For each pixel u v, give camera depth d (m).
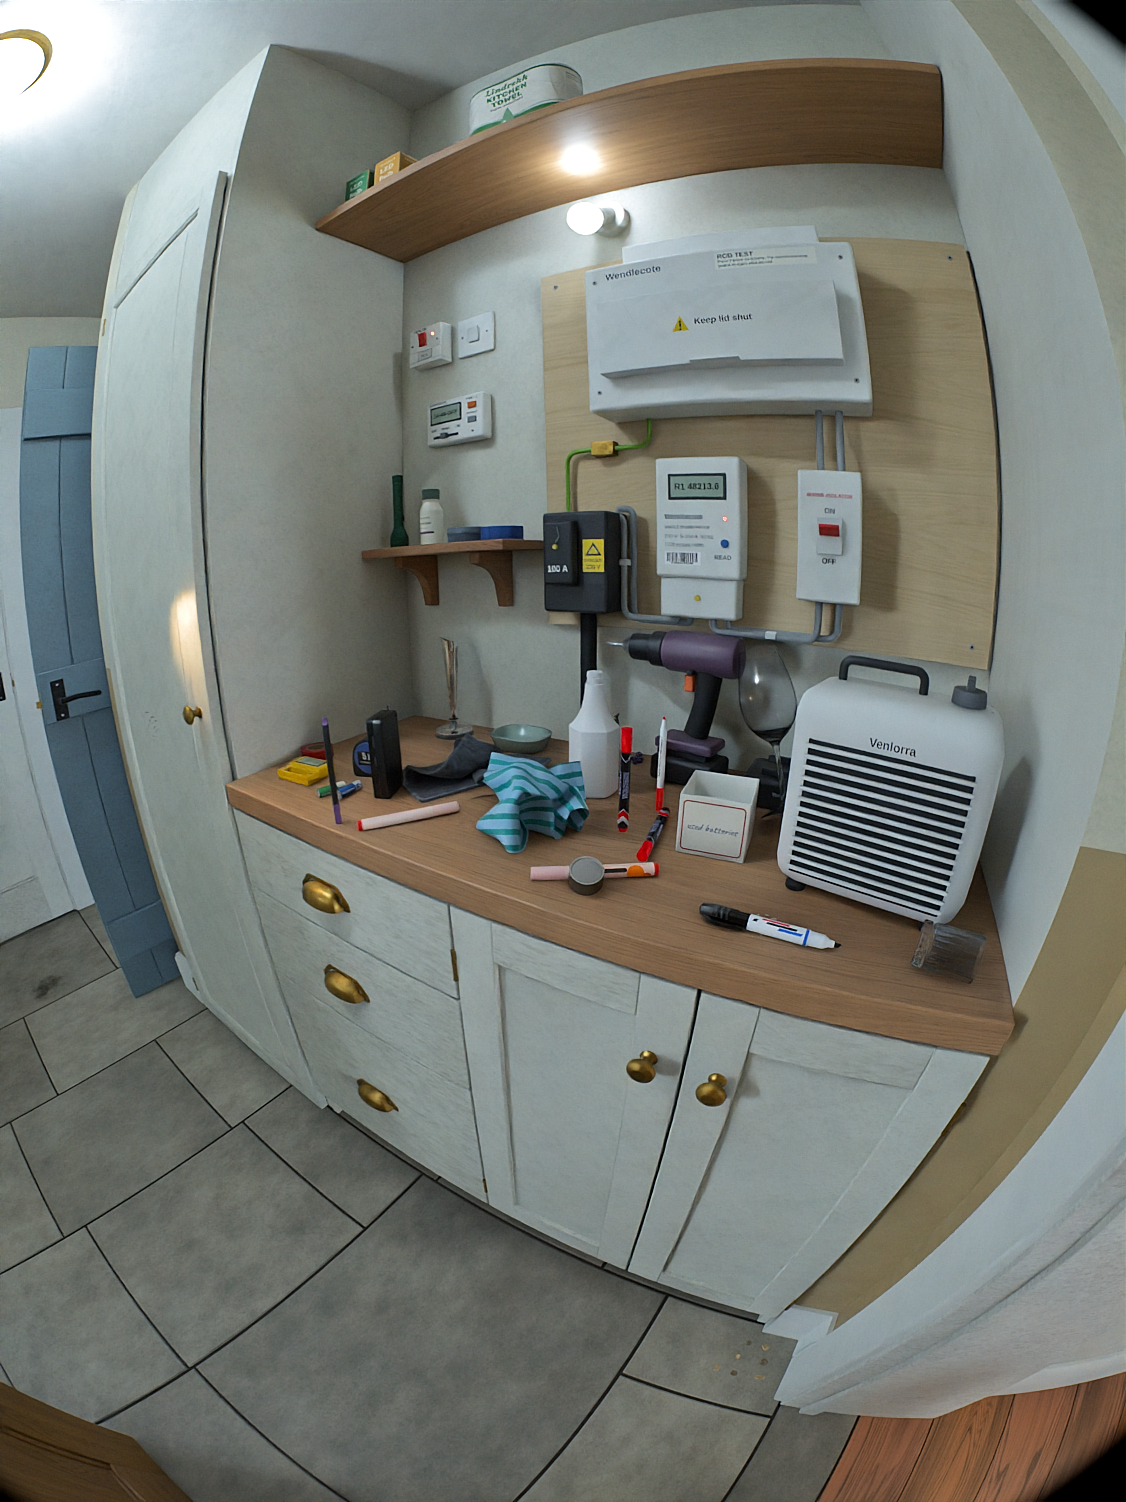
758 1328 0.611
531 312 0.872
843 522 0.647
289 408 0.863
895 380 0.593
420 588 1.189
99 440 0.977
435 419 1.015
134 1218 0.761
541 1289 0.763
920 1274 0.345
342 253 0.839
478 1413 0.489
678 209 0.666
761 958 0.470
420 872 0.660
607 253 0.760
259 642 0.923
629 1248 0.696
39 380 0.922
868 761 0.470
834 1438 0.312
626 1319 0.683
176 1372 0.432
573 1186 0.725
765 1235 0.544
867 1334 0.354
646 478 0.850
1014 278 0.319
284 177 0.659
